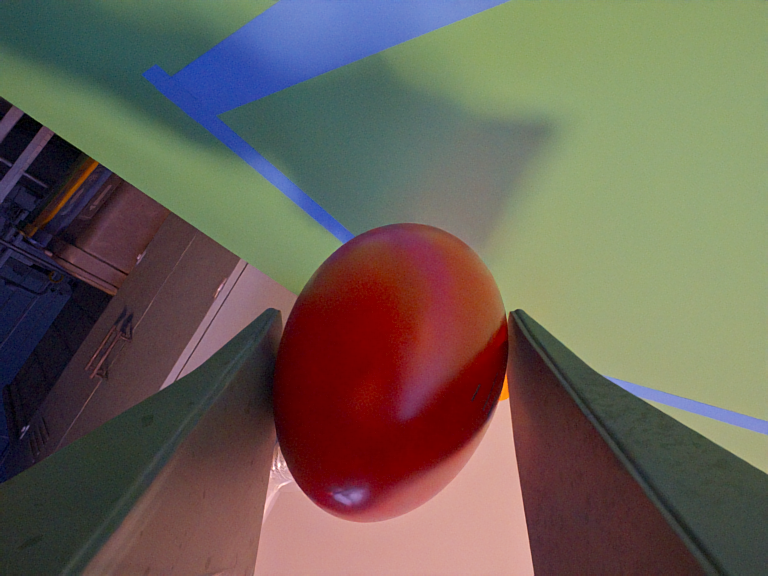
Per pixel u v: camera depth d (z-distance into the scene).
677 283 0.184
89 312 3.343
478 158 0.174
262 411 0.088
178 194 0.481
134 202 1.680
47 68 0.323
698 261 0.165
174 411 0.064
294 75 0.183
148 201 1.709
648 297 0.205
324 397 0.078
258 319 0.094
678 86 0.110
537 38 0.117
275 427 0.089
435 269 0.084
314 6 0.144
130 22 0.209
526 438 0.087
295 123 0.219
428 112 0.164
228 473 0.073
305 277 0.551
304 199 0.307
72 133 0.466
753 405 0.254
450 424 0.079
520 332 0.090
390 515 0.083
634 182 0.145
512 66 0.128
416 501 0.083
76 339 3.219
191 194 0.453
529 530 0.087
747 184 0.125
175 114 0.283
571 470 0.068
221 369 0.075
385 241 0.089
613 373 0.320
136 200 1.683
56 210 2.462
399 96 0.164
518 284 0.262
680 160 0.129
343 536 0.612
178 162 0.374
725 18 0.092
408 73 0.151
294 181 0.287
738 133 0.113
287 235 0.415
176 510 0.058
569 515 0.069
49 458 0.055
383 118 0.180
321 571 0.607
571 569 0.069
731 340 0.203
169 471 0.056
